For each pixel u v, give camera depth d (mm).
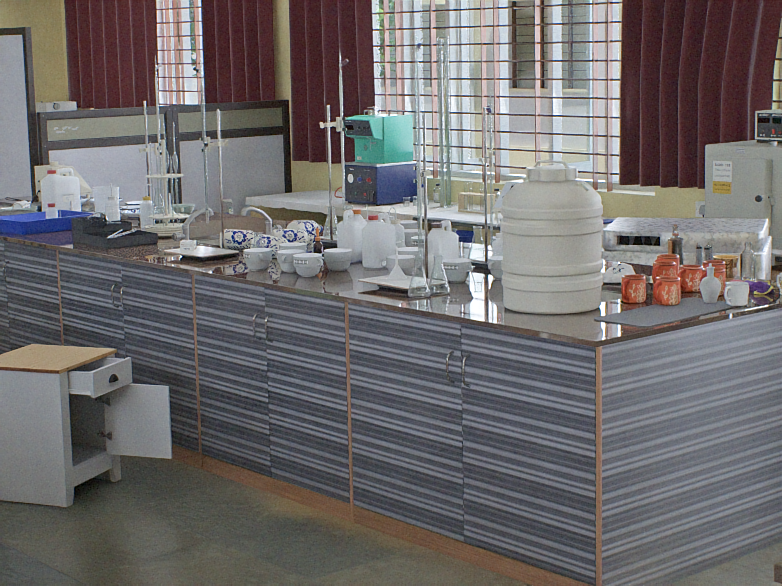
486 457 5350
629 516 5064
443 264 6069
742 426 5417
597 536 4988
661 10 8907
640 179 9068
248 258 6498
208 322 6599
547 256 5285
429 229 10708
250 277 6336
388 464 5772
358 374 5845
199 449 6778
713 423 5305
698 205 8894
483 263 6431
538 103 9870
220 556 5624
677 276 6006
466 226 9460
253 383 6393
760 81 8376
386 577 5364
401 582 5311
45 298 7716
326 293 5890
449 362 5438
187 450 6862
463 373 5340
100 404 6566
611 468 4978
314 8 11310
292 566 5499
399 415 5687
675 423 5169
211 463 6722
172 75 14105
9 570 5524
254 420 6421
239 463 6547
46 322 7739
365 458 5875
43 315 7755
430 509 5616
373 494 5864
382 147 10383
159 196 11078
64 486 6250
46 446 6251
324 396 6027
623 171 9164
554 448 5090
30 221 7937
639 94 9118
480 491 5395
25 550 5741
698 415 5246
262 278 6302
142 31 13189
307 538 5806
